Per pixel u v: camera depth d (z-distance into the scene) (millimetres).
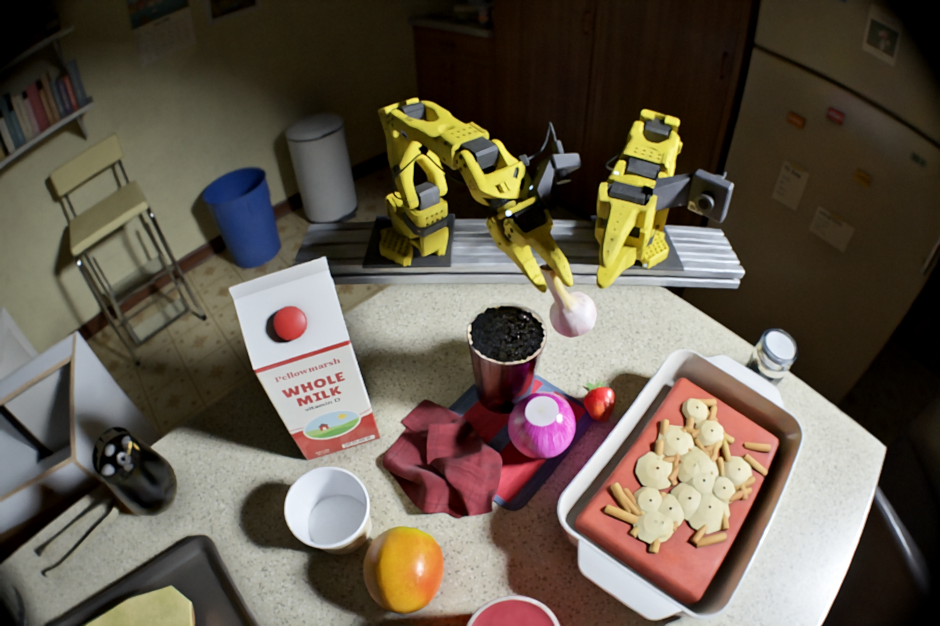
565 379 628
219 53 1738
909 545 537
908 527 742
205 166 2037
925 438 880
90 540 443
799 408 571
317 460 553
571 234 773
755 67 1100
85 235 1399
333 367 455
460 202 2547
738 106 1473
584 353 656
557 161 481
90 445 846
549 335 680
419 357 659
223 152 2069
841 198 1102
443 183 635
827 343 1384
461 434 567
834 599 710
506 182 483
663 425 525
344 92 2371
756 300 1570
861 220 1075
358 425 537
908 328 1851
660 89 1593
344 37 2151
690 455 494
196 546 458
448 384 628
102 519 472
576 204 2314
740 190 1398
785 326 1512
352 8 2064
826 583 395
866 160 965
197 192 2082
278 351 422
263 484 529
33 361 932
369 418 535
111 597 392
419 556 406
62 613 366
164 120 1735
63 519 461
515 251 521
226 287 2151
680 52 1428
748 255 1506
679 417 538
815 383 1499
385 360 657
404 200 621
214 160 2057
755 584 416
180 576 436
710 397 554
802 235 1287
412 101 570
